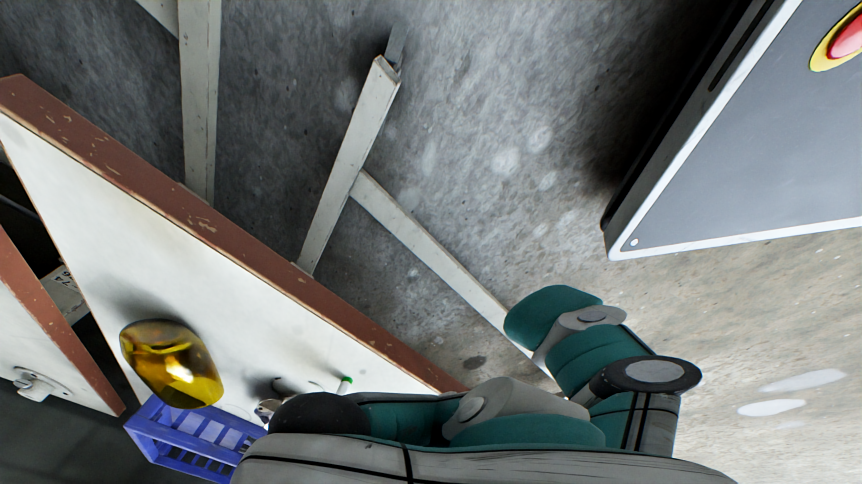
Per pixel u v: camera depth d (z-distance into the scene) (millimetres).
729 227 357
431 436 60
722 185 326
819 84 256
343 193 487
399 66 393
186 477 643
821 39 238
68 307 397
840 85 254
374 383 254
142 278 199
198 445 366
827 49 240
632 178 402
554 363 77
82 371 397
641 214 365
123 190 146
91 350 606
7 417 514
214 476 610
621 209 404
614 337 66
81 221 168
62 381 446
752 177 315
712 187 329
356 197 500
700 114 291
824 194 315
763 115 278
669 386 56
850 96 258
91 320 619
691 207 349
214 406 396
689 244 382
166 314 231
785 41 242
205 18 349
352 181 468
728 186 326
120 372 624
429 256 565
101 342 619
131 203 150
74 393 490
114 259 189
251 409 375
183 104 428
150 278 198
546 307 79
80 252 190
